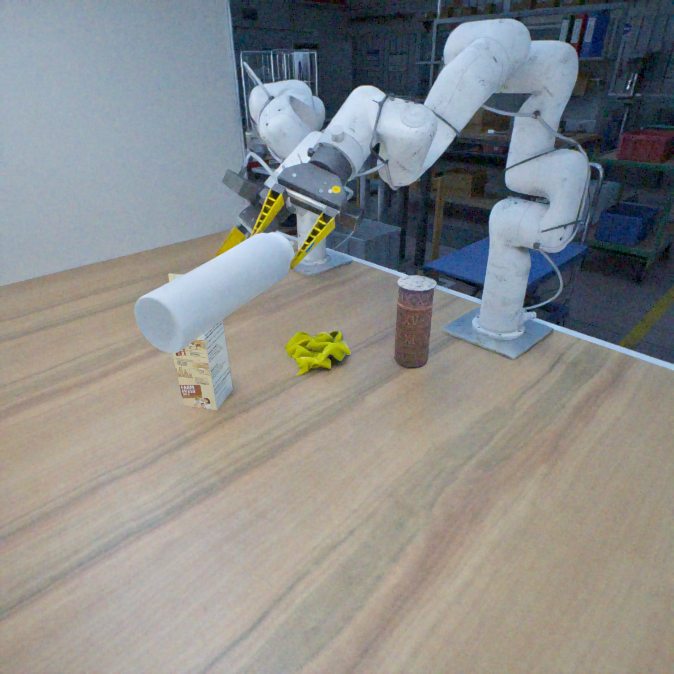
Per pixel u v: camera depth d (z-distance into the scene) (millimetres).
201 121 1721
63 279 1508
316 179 674
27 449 825
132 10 1452
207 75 1678
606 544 647
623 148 3353
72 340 1161
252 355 1090
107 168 1558
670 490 728
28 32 1301
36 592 597
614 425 862
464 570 616
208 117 1734
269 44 10803
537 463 781
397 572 615
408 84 11502
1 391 977
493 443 824
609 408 905
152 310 488
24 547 654
